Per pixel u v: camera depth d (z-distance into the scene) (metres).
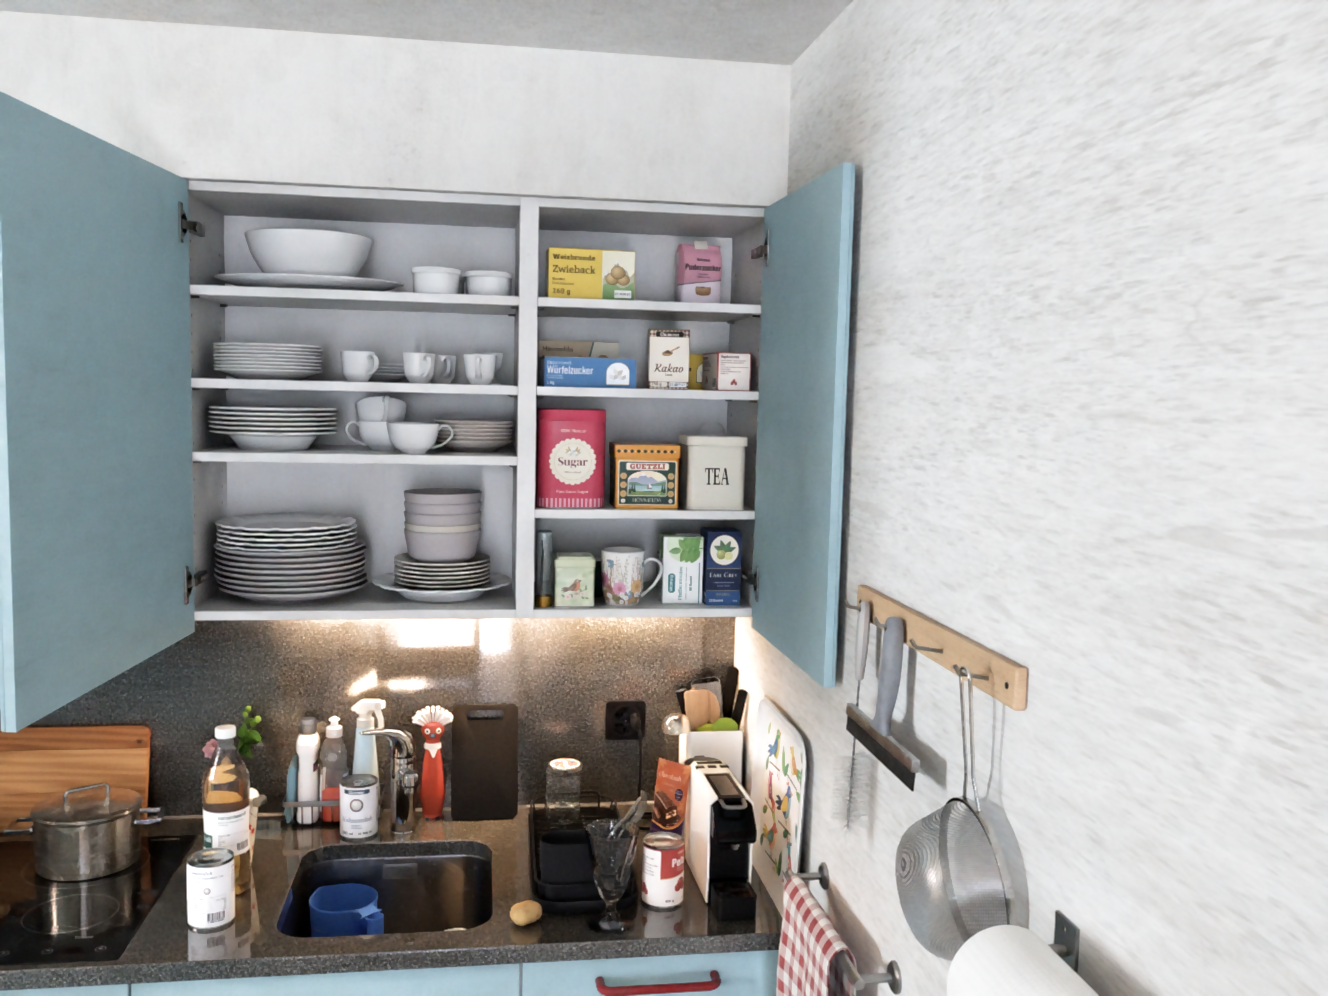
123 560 1.732
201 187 1.968
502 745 2.414
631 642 2.466
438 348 2.350
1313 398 0.765
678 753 2.506
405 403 2.203
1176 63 0.920
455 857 2.281
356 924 2.132
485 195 2.041
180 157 1.940
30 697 1.467
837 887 1.771
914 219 1.478
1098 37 1.038
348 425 2.167
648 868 1.995
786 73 2.081
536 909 1.921
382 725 2.343
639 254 2.394
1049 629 1.117
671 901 1.994
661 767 2.190
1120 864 0.990
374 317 2.325
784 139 2.092
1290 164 0.789
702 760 2.242
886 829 1.560
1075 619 1.069
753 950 1.913
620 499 2.152
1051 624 1.114
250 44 1.940
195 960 1.779
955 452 1.343
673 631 2.478
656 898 1.991
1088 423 1.049
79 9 1.862
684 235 2.395
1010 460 1.203
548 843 2.022
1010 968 0.974
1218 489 0.863
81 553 1.597
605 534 2.439
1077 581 1.066
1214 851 0.864
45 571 1.499
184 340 1.953
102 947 1.810
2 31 1.881
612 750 2.483
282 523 2.237
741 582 2.305
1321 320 0.758
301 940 1.851
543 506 2.134
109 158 1.658
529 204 2.054
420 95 1.989
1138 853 0.963
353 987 1.837
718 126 2.071
